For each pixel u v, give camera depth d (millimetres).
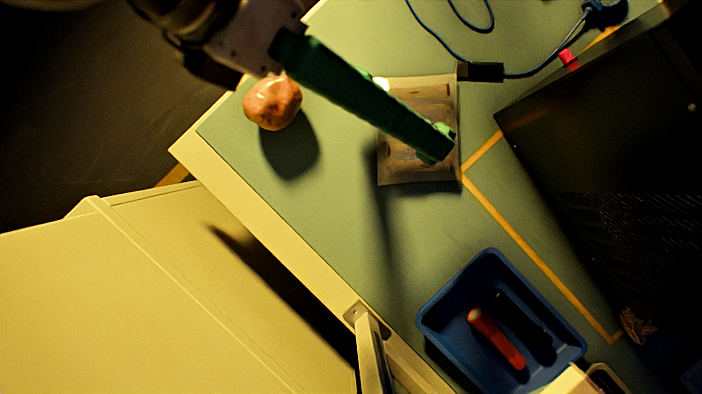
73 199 1361
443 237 640
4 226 1357
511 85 620
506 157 632
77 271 385
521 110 529
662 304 517
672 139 330
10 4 1285
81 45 1309
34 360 286
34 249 364
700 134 302
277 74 274
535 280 656
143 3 188
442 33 606
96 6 1299
